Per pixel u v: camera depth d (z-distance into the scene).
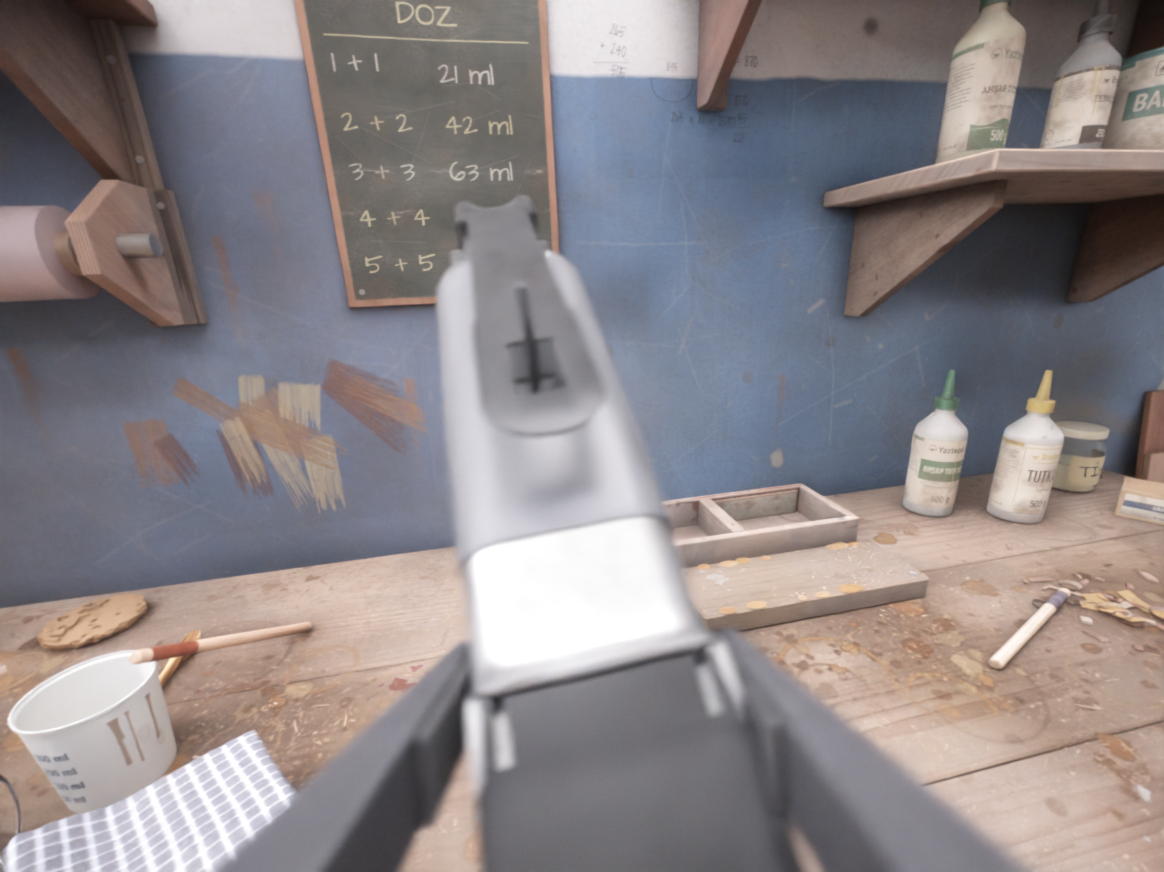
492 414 0.084
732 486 0.953
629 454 0.096
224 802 0.357
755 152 0.781
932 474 0.834
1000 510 0.835
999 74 0.616
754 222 0.813
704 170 0.773
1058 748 0.446
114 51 0.581
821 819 0.053
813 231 0.838
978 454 1.057
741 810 0.063
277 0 0.611
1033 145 0.874
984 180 0.618
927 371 0.968
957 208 0.668
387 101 0.657
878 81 0.787
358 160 0.670
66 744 0.392
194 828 0.338
